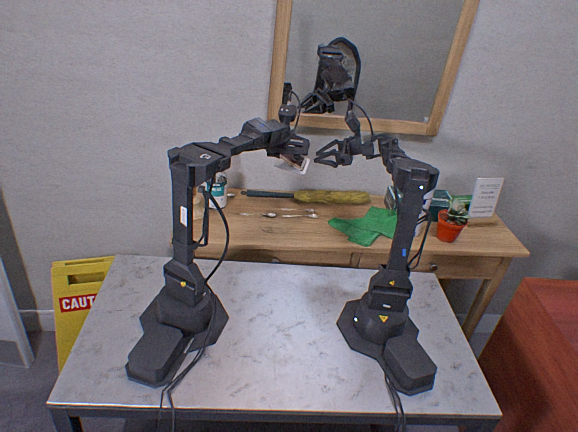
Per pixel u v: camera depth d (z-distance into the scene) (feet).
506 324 4.839
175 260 3.173
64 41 4.185
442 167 5.404
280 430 4.586
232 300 3.759
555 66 4.797
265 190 5.244
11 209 5.162
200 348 3.190
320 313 3.748
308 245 4.412
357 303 3.862
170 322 3.258
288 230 4.593
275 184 5.315
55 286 4.743
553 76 4.862
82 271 4.782
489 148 5.313
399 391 3.164
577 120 5.208
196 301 3.280
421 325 3.763
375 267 4.773
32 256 5.576
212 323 3.328
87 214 5.301
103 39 4.209
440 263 4.833
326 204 5.131
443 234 4.687
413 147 5.206
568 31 4.590
